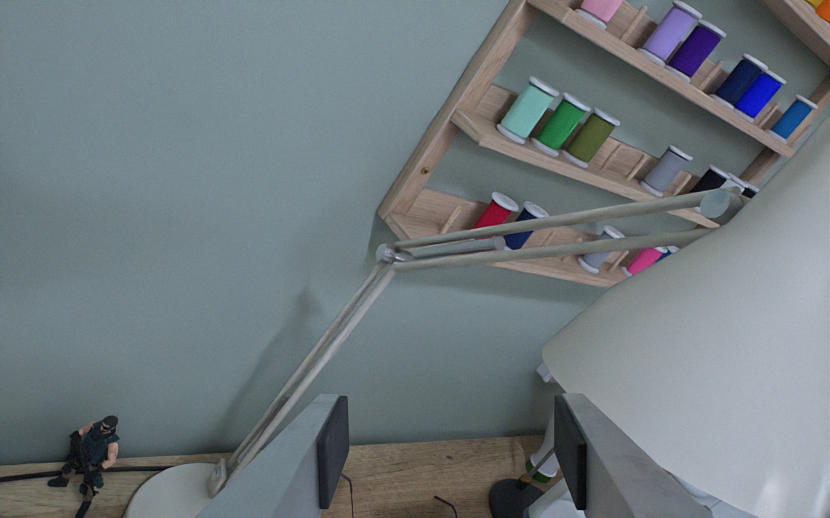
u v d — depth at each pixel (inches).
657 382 9.11
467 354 34.33
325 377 30.11
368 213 24.89
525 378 38.89
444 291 30.05
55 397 23.69
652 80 27.36
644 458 5.19
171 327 24.06
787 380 8.80
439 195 25.07
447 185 25.84
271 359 27.65
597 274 30.90
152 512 23.93
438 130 23.13
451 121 23.02
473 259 16.70
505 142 22.25
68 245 20.13
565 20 20.09
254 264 23.95
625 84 26.78
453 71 22.51
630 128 28.68
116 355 23.73
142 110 18.53
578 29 20.55
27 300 20.69
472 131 22.02
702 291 9.48
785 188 9.66
